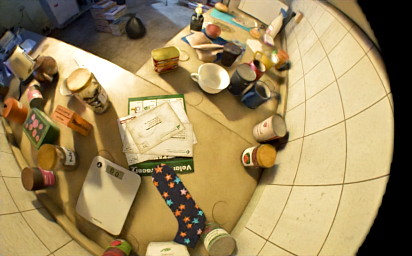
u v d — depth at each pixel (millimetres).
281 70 546
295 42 450
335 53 145
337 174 103
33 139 350
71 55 554
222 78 460
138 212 357
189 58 532
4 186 195
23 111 421
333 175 113
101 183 365
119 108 458
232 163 403
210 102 468
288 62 503
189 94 477
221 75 459
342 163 99
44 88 494
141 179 389
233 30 627
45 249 157
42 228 213
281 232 166
